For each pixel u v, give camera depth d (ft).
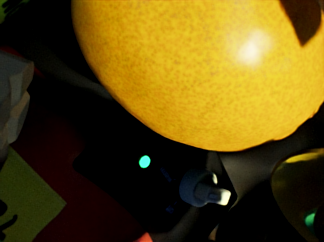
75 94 0.618
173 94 0.269
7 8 0.393
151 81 0.269
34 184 0.533
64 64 0.629
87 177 0.574
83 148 0.574
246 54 0.240
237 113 0.268
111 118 0.608
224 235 0.878
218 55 0.240
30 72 0.179
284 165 0.521
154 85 0.271
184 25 0.236
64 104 0.594
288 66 0.250
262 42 0.238
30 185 0.531
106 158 0.530
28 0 0.426
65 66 0.628
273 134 0.300
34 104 0.554
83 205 0.576
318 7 0.271
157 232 0.672
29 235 0.527
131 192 0.575
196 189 0.599
